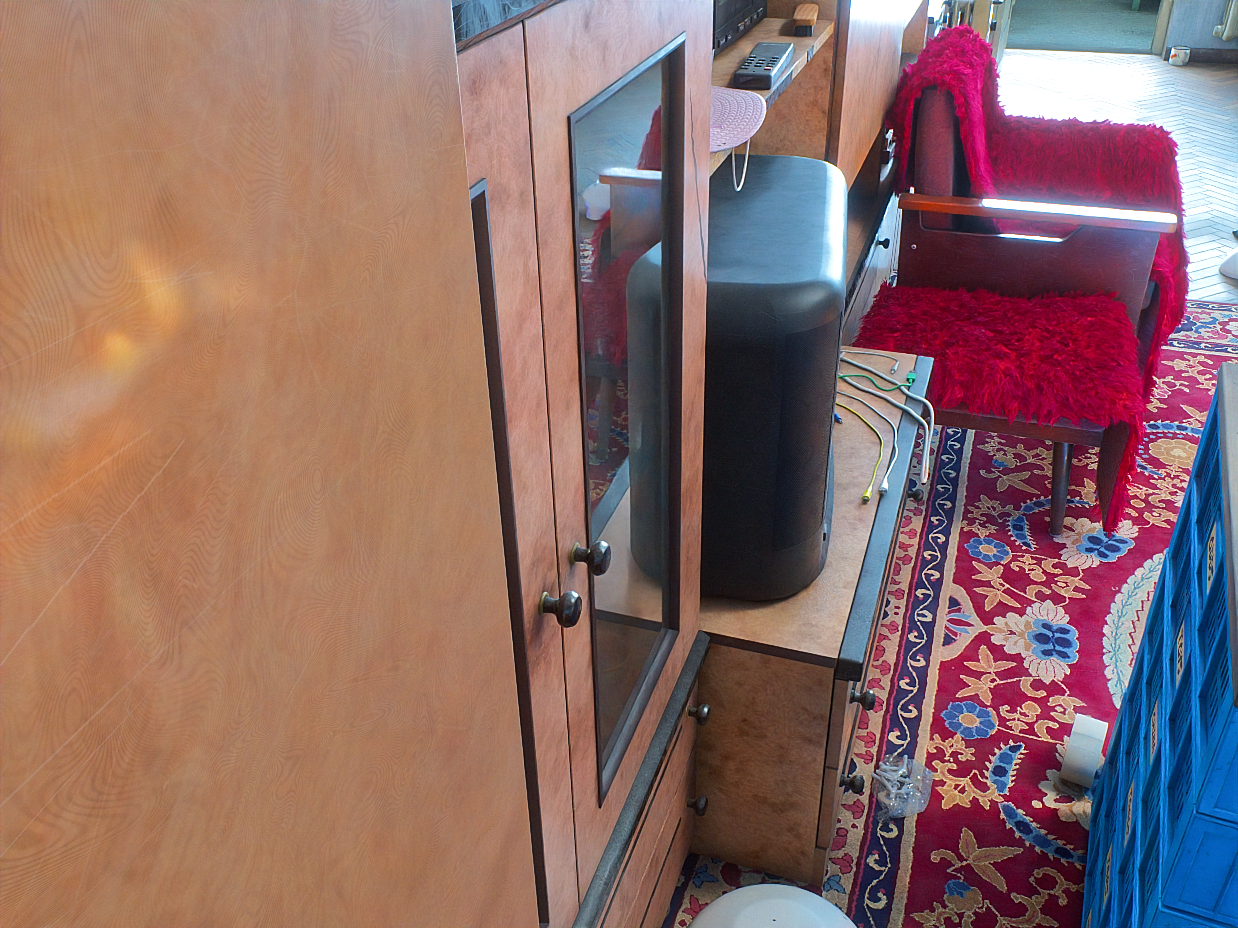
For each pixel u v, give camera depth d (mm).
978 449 2701
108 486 146
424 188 213
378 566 219
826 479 1483
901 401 1995
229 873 187
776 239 1440
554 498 863
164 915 172
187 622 166
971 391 2226
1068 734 1917
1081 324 2399
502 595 284
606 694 1388
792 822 1618
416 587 237
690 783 1600
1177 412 2828
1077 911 1627
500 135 669
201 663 171
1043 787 1821
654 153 1145
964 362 2275
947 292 2532
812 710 1494
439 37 209
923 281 2647
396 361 213
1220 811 959
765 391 1340
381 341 207
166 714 165
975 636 2133
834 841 1740
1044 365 2238
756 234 1457
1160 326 2526
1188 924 1035
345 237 190
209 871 181
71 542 141
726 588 1510
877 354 2149
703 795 1652
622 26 839
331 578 203
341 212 187
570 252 811
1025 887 1663
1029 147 2912
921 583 2272
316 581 198
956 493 2544
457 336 236
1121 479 2197
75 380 138
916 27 3495
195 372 159
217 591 172
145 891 167
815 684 1468
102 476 145
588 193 1192
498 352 710
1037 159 2903
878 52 2311
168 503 158
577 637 975
